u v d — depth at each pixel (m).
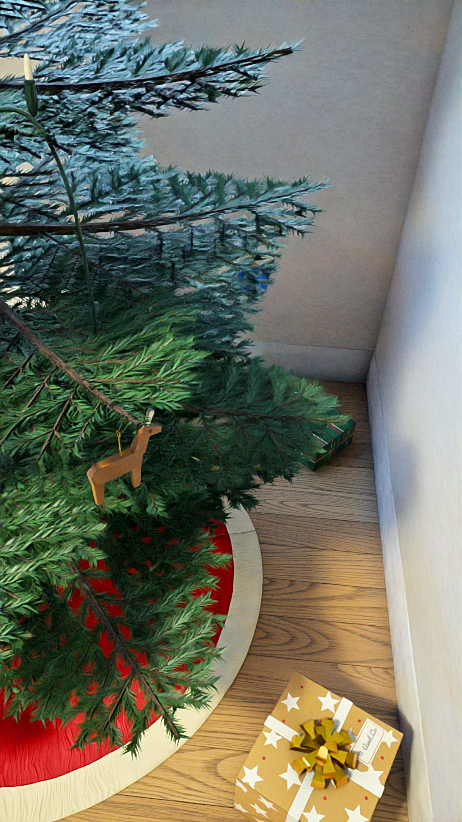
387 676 1.125
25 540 0.651
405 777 0.998
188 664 0.747
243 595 1.235
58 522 0.681
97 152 1.000
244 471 0.742
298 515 1.390
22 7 0.855
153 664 0.750
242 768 0.877
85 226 0.781
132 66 0.669
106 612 0.804
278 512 1.394
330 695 0.957
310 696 0.955
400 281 1.412
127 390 0.531
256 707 1.078
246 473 0.733
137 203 0.826
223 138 1.342
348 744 0.900
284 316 1.629
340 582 1.266
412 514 1.125
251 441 0.772
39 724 1.042
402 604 1.125
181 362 0.561
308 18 1.180
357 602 1.234
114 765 1.001
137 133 1.352
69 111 0.555
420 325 1.186
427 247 1.183
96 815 0.951
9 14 0.831
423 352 1.145
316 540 1.341
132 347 0.588
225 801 0.970
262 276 1.107
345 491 1.446
